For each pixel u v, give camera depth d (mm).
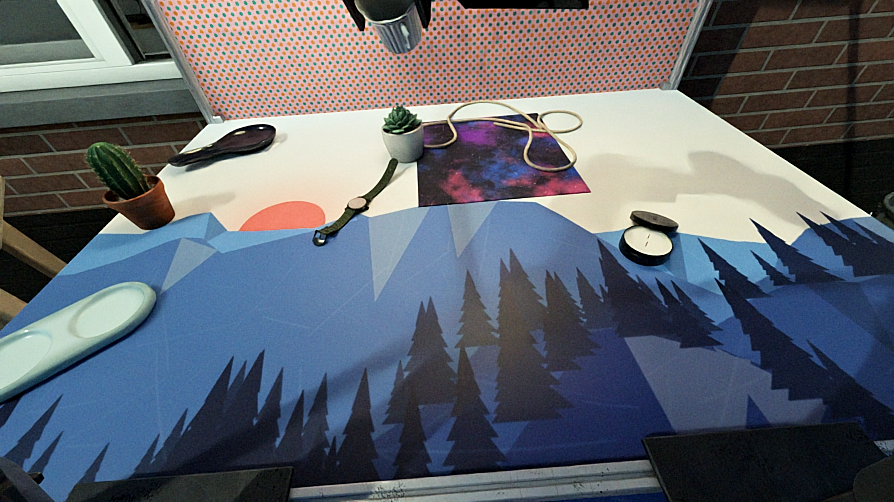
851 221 514
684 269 464
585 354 383
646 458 308
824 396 338
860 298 417
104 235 582
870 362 360
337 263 505
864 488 185
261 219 592
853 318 398
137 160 1044
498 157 696
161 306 464
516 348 392
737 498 264
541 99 905
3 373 393
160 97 892
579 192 597
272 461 322
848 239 488
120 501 283
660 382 356
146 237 572
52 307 472
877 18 939
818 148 1219
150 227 581
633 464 288
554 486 280
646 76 896
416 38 359
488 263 490
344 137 803
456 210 582
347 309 444
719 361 369
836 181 1332
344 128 838
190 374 390
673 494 267
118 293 473
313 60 825
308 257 518
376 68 845
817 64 1013
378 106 909
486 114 855
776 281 441
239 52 805
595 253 493
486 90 897
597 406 342
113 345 423
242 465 321
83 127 965
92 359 410
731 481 271
